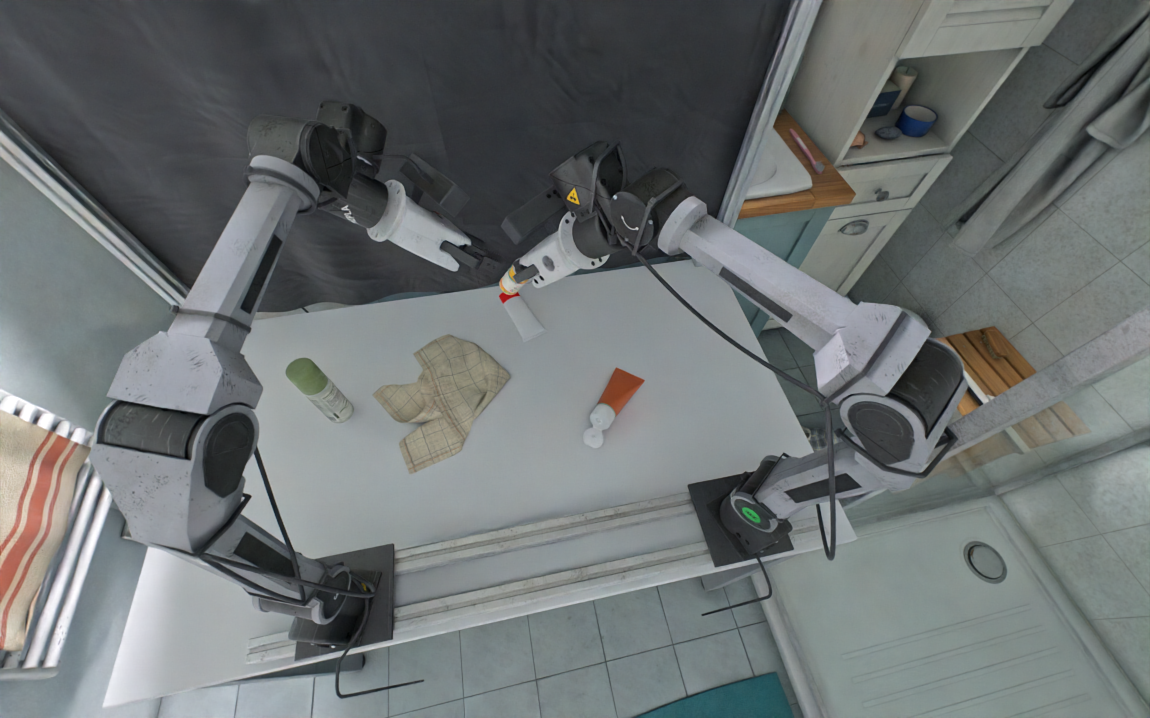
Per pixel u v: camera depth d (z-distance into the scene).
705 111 0.780
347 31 0.584
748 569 1.038
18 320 1.036
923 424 0.334
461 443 0.799
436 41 0.614
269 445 0.806
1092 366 0.487
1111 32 0.981
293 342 0.925
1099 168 1.127
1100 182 1.130
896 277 1.765
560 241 0.535
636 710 1.230
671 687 1.258
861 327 0.356
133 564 1.217
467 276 0.974
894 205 1.380
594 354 0.919
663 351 0.925
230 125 0.648
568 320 0.965
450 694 1.243
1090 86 1.006
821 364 0.374
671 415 0.848
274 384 0.872
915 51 0.980
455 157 0.753
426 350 0.905
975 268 1.464
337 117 0.467
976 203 1.288
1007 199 1.207
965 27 0.958
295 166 0.402
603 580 0.668
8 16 0.515
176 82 0.601
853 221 1.398
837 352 0.354
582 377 0.889
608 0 0.617
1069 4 0.964
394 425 0.830
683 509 0.725
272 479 0.773
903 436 0.343
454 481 0.775
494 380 0.852
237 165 0.704
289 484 0.769
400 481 0.774
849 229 1.404
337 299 0.970
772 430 0.834
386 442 0.812
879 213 1.398
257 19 0.562
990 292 1.431
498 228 0.900
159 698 1.225
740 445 0.817
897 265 1.752
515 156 0.783
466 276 0.973
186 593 0.679
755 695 1.245
